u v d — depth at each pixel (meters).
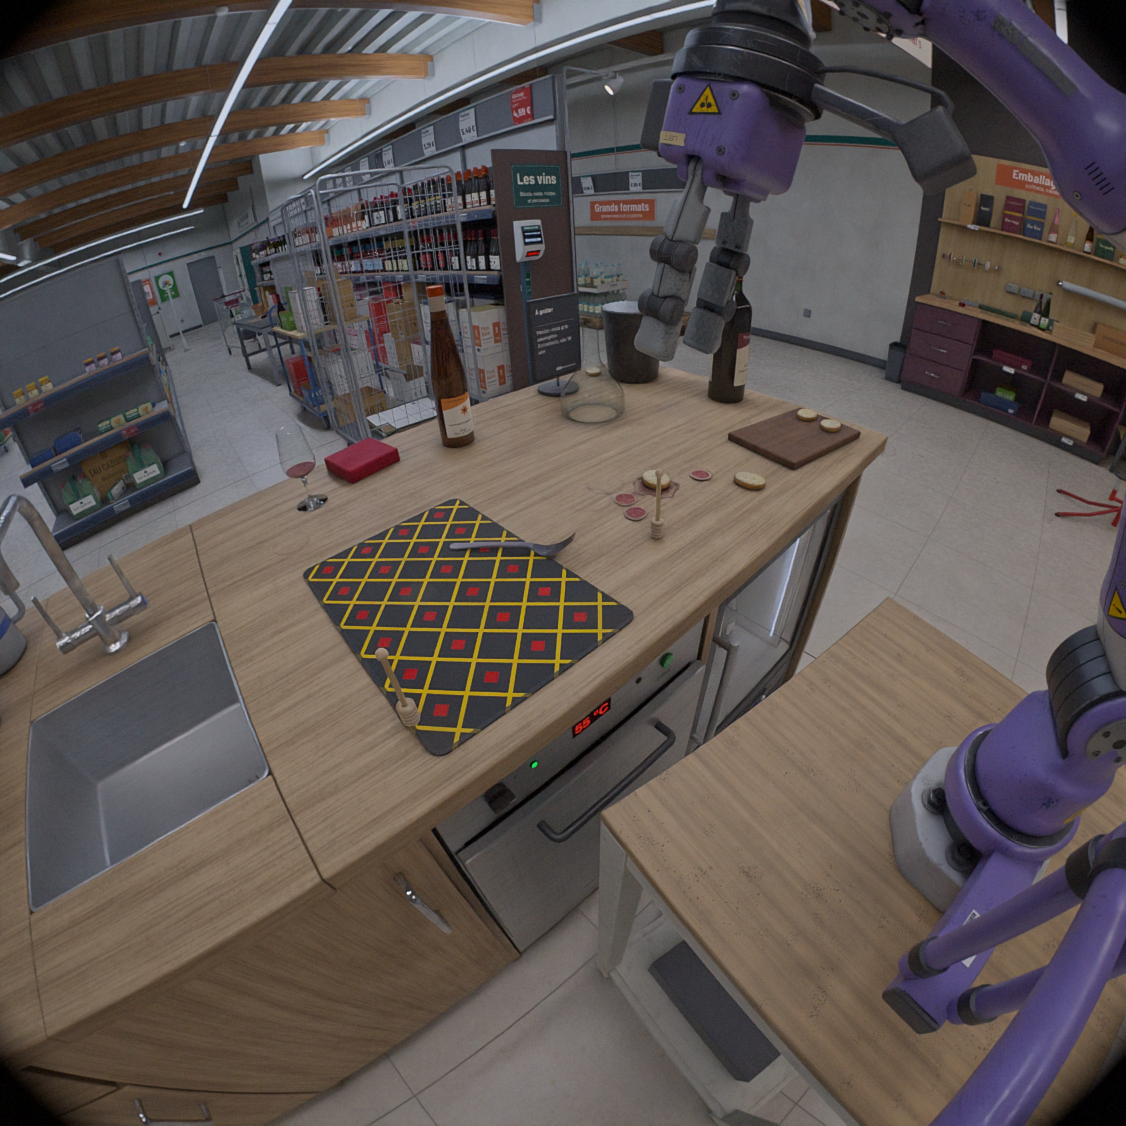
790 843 0.365
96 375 2.495
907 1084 0.195
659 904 0.372
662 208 5.616
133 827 0.539
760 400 1.197
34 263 6.357
